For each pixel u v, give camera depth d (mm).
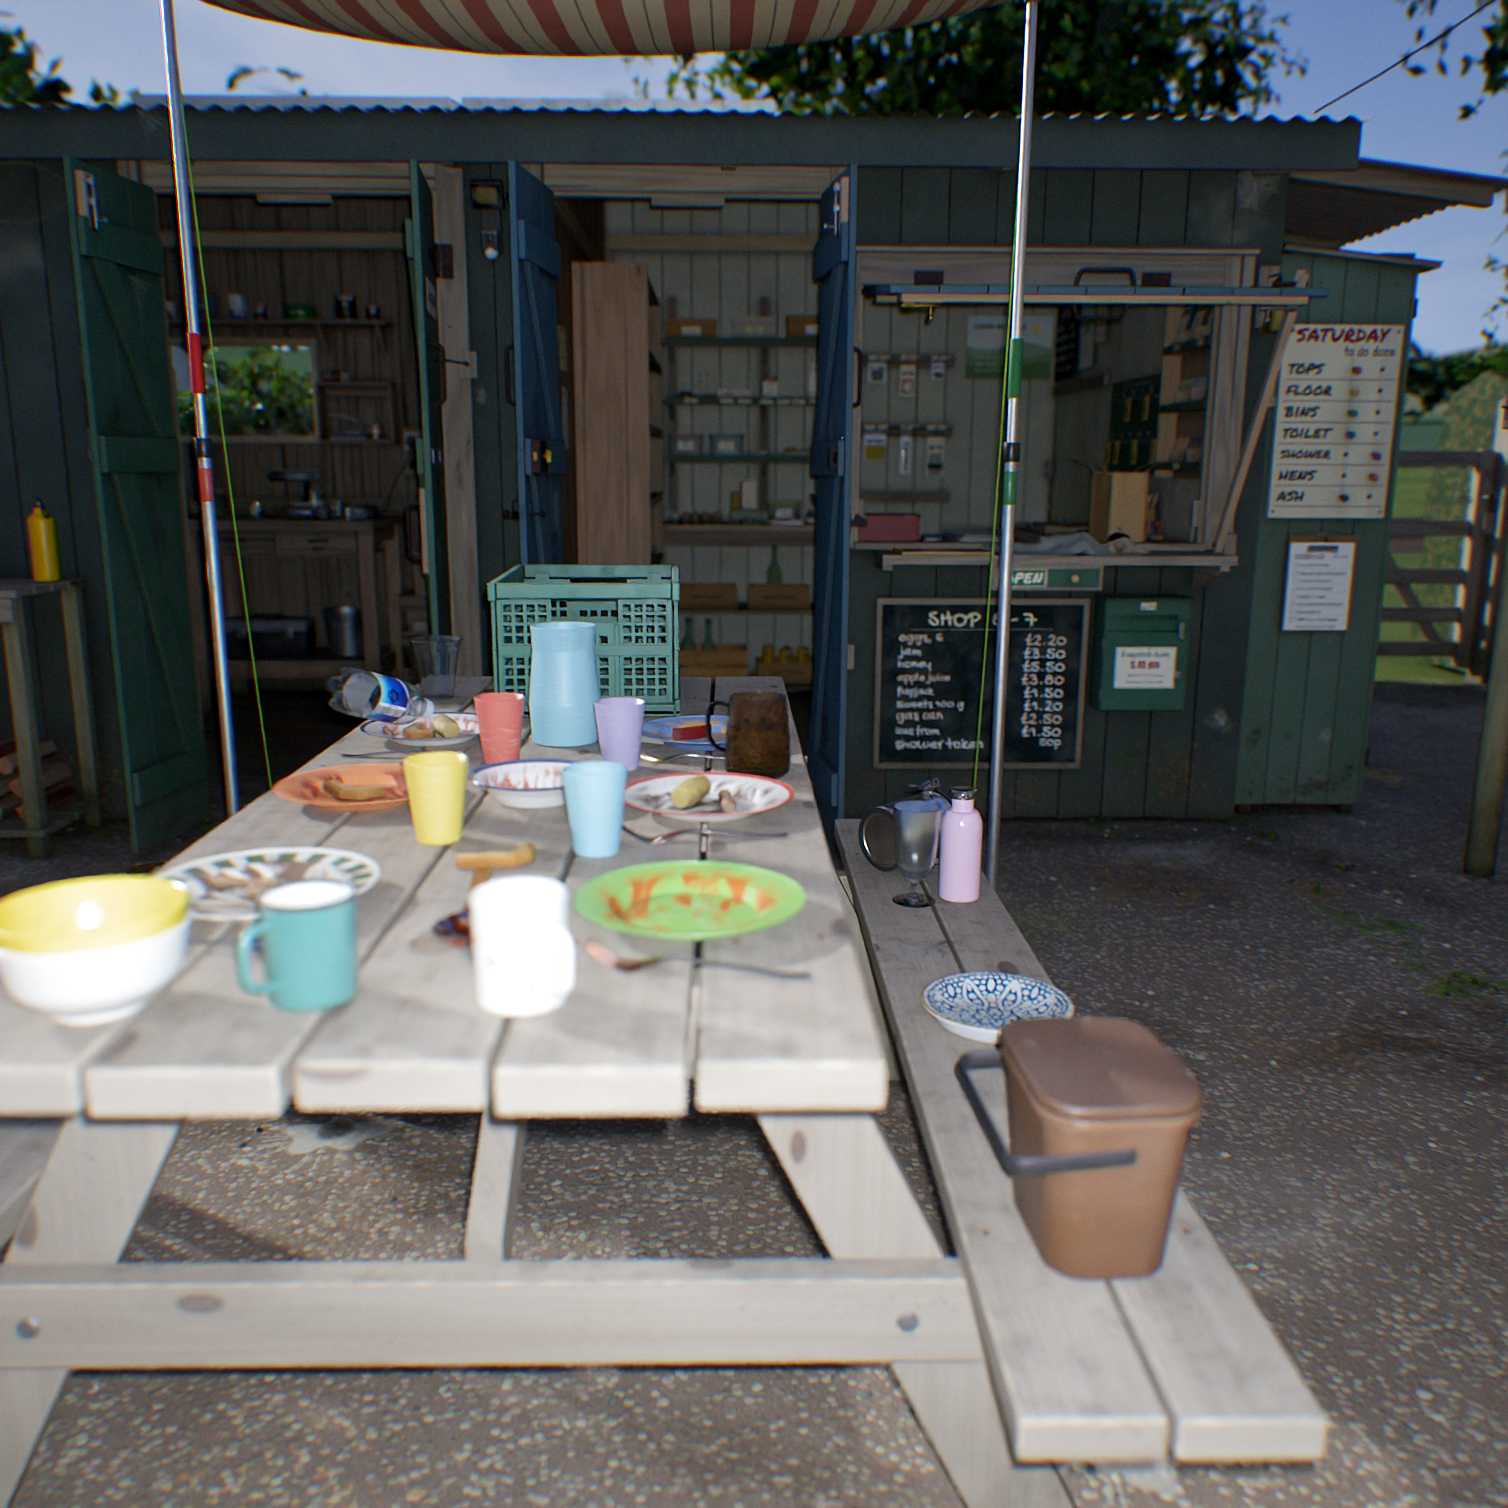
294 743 5639
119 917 1110
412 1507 1520
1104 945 3311
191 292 2719
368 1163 2265
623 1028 1024
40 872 3855
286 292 6462
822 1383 1729
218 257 6412
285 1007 1050
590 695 2033
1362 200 4495
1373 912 3566
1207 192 4040
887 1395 1707
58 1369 1324
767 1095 972
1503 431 7121
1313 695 4487
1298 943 3332
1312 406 4256
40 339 4070
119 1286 1262
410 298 6468
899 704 4352
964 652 4318
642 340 5077
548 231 3924
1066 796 4446
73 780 4266
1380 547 4384
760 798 1692
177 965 1053
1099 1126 1156
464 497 4176
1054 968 3158
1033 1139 1231
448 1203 2144
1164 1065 1235
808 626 6852
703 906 1294
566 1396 1702
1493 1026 2843
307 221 6384
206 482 2798
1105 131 3772
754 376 6578
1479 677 7346
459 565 4222
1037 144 3776
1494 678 3772
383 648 6737
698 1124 2405
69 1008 998
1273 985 3061
